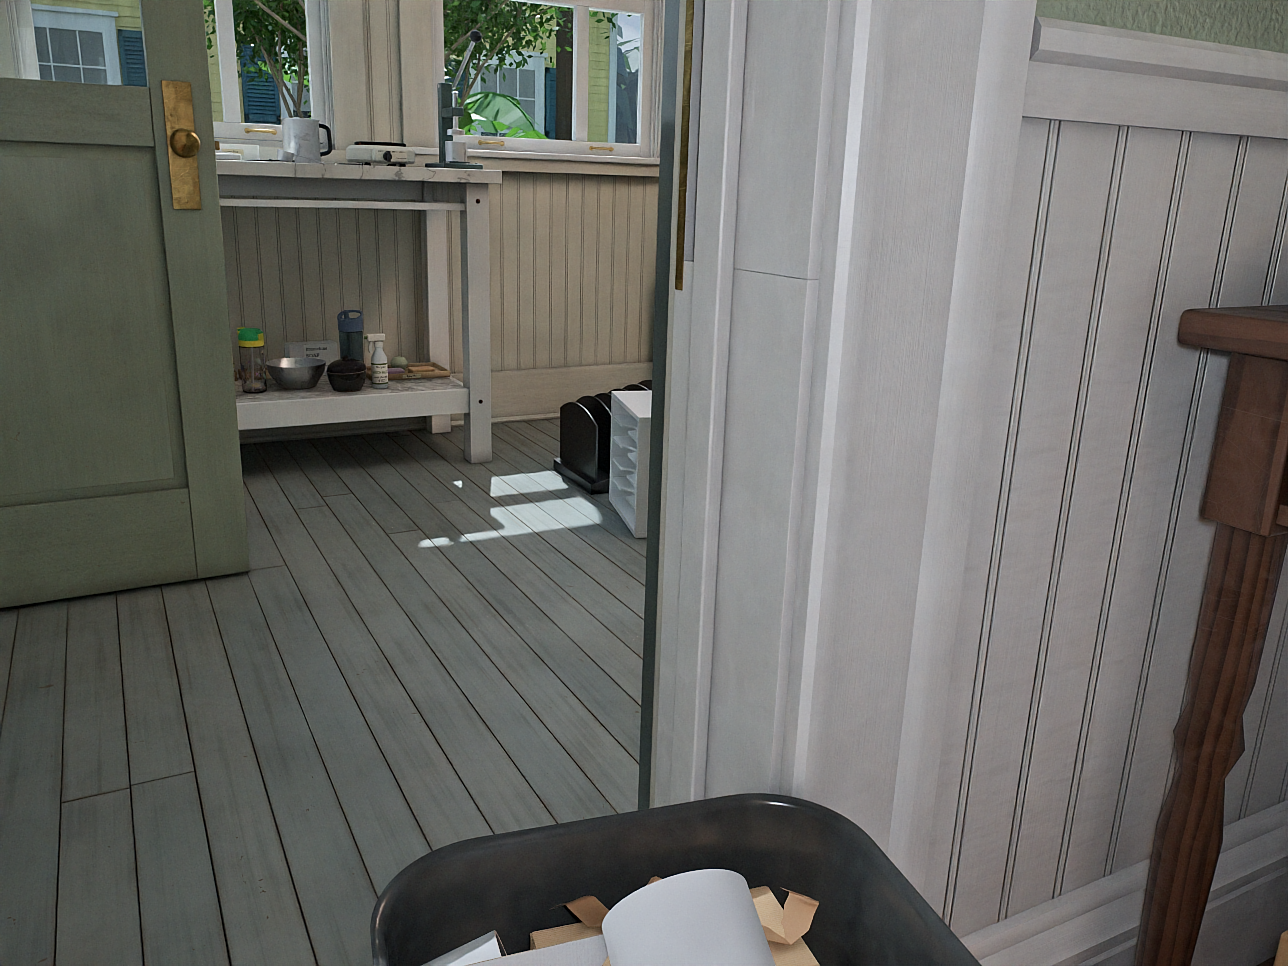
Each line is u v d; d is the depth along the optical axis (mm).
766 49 580
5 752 1555
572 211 3737
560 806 1465
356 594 2185
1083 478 728
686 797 738
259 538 2502
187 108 1976
